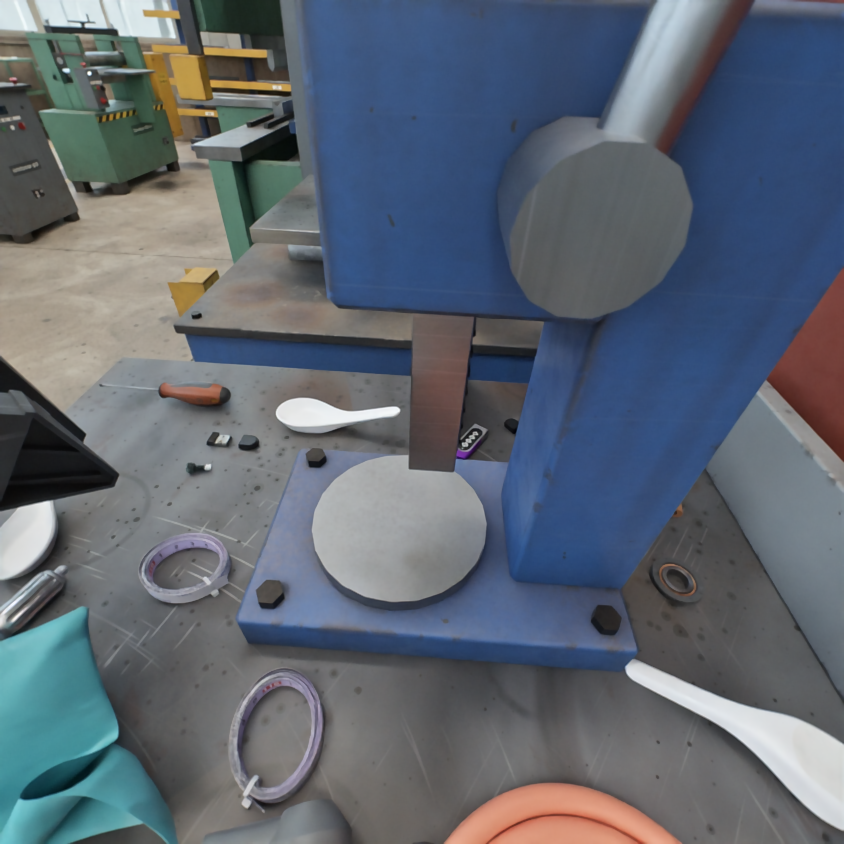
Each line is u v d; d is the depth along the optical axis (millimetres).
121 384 509
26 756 217
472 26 108
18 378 285
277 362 765
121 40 4050
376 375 542
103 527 362
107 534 357
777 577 342
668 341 172
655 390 188
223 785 241
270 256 952
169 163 4696
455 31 109
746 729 254
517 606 289
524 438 284
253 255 952
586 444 211
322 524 318
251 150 1445
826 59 116
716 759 258
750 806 243
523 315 158
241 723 255
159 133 4409
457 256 145
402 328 734
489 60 112
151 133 4290
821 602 303
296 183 1492
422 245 144
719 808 241
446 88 116
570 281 106
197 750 252
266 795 229
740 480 389
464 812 236
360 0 106
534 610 287
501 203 118
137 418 465
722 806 242
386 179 131
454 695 278
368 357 747
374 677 284
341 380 531
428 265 148
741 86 120
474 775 248
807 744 247
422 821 233
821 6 111
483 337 722
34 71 5520
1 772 210
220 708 268
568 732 266
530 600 292
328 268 152
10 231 2959
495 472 379
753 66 117
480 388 530
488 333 733
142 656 289
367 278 152
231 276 865
